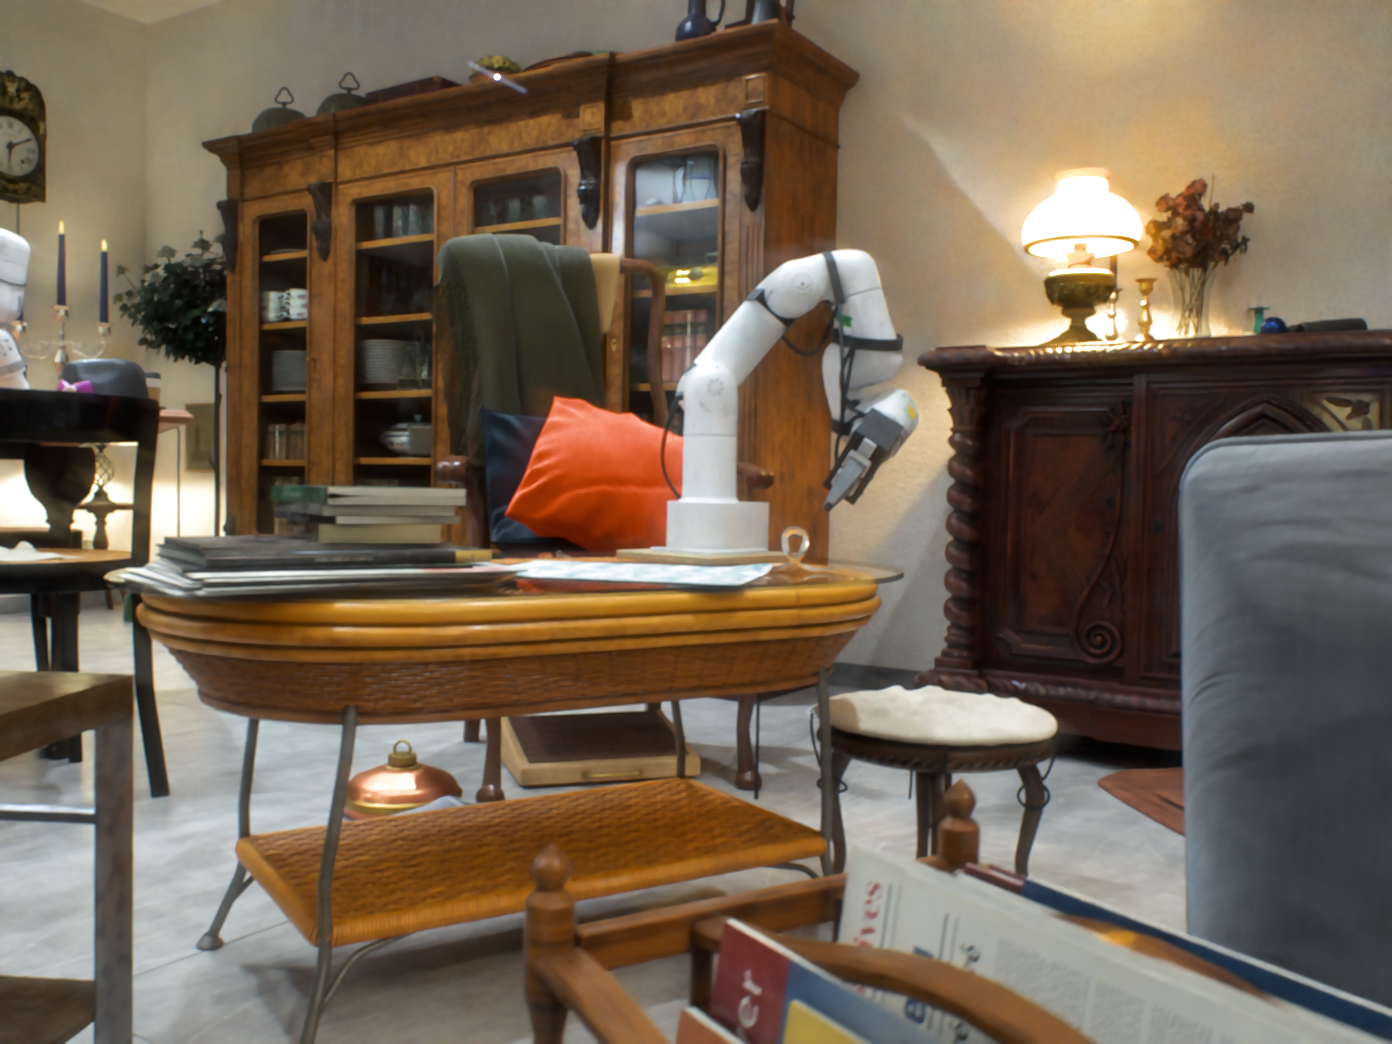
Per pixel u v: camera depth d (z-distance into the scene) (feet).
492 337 9.094
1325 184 9.979
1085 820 7.581
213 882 6.130
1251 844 2.480
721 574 5.078
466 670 4.244
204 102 17.874
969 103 11.598
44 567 7.246
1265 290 10.236
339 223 14.123
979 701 6.074
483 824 5.549
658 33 13.513
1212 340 8.583
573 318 9.315
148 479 7.732
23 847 6.632
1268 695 2.407
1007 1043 1.546
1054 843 7.080
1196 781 2.673
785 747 9.490
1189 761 2.721
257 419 15.104
